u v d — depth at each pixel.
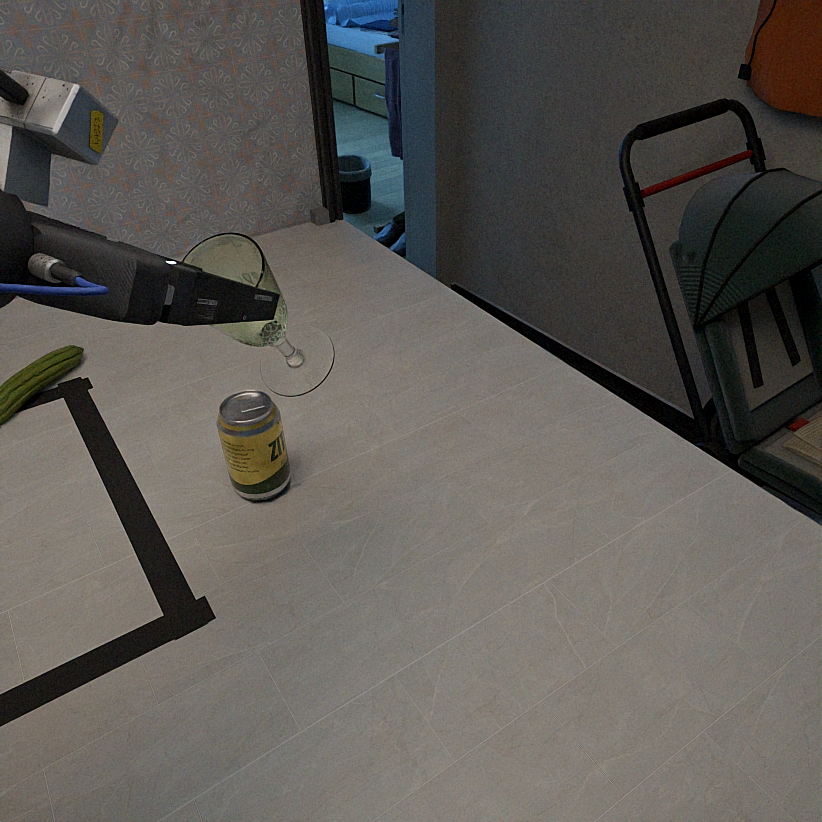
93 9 1.032
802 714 0.566
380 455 0.827
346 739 0.558
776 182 1.342
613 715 0.568
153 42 1.093
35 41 1.014
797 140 1.630
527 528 0.729
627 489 0.770
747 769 0.533
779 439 1.498
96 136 0.315
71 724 0.577
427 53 2.371
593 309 2.347
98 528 0.748
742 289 1.320
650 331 2.185
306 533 0.733
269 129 1.258
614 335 2.314
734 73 1.688
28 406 0.927
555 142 2.210
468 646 0.620
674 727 0.559
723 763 0.537
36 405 0.928
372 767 0.540
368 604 0.659
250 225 1.329
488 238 2.653
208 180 1.243
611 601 0.654
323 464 0.818
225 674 0.607
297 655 0.619
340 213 1.390
